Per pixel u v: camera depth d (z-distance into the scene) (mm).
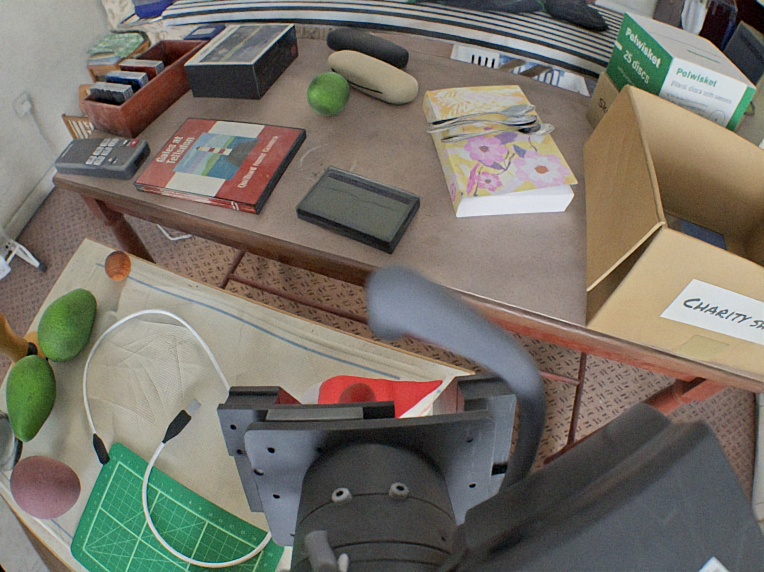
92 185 474
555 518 66
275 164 460
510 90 510
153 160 473
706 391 414
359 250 413
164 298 379
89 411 312
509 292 389
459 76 594
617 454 79
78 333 316
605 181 348
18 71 1068
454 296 51
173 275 395
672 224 419
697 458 55
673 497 54
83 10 1257
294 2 654
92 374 332
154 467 289
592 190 373
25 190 1348
